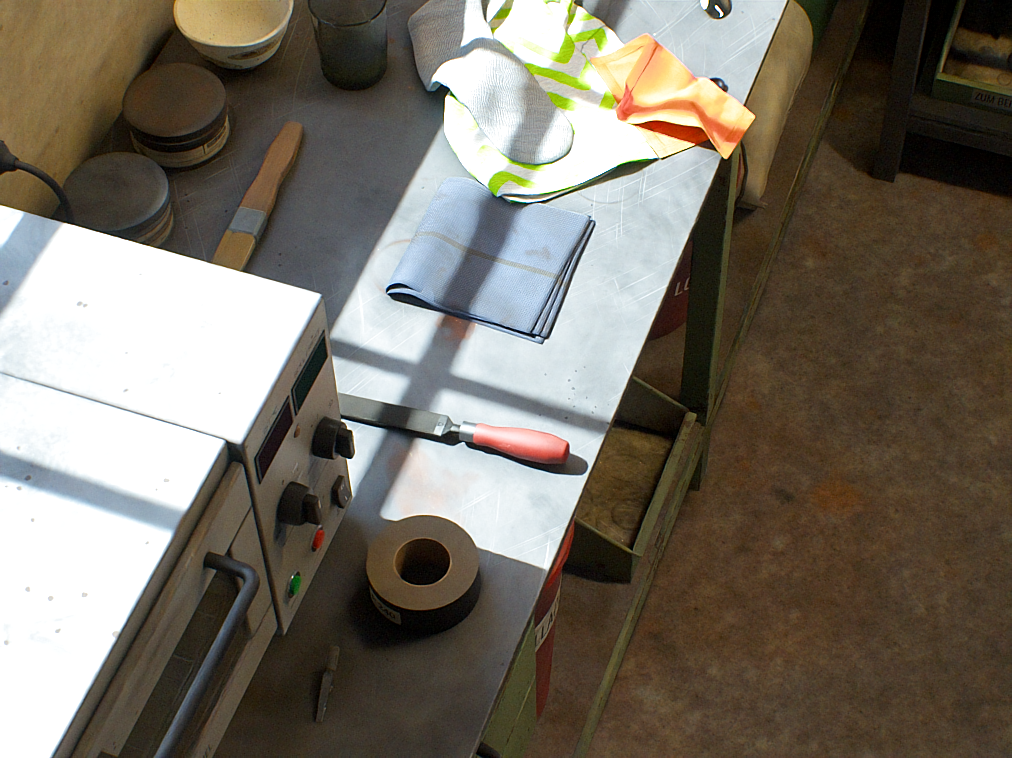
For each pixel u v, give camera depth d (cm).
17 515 146.5
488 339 193.5
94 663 139.2
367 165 207.1
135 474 148.5
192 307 157.7
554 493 182.9
